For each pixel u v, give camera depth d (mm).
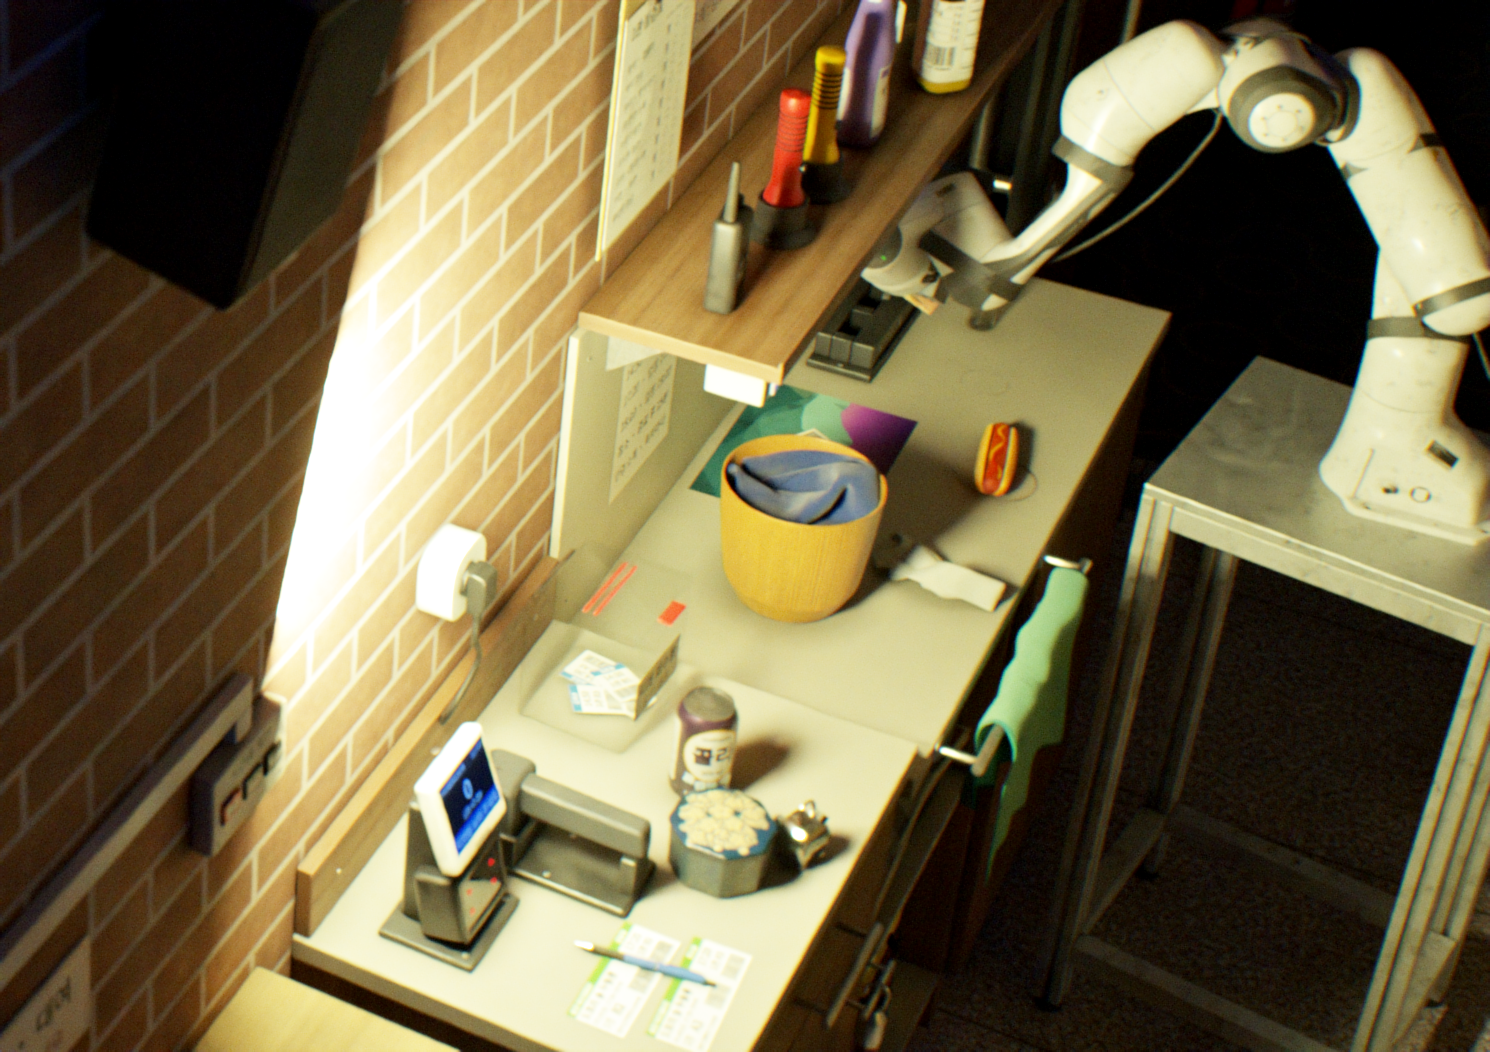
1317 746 4562
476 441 2976
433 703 3060
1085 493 3821
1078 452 3706
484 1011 2798
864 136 3448
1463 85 6499
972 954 4179
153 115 1958
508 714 3181
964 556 3518
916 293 3694
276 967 2880
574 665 3241
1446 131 6312
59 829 2335
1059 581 3469
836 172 3343
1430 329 3467
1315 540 3513
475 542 2941
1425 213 3357
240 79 1904
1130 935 4207
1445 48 6659
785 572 3347
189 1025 2712
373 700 2916
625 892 2914
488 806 2840
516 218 2897
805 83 3611
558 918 2906
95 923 2451
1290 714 4629
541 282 3019
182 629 2443
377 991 2858
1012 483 3649
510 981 2832
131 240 2021
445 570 2916
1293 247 5893
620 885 2913
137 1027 2599
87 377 2157
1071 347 3922
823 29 3733
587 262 3137
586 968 2845
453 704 3034
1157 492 3612
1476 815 3896
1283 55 3318
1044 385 3842
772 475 3464
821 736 3142
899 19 3658
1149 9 5829
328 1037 2744
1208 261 5850
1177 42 3343
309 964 2895
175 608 2418
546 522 3265
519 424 3084
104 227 2029
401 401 2753
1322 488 3606
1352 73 3321
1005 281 3458
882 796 3057
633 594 3462
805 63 3658
